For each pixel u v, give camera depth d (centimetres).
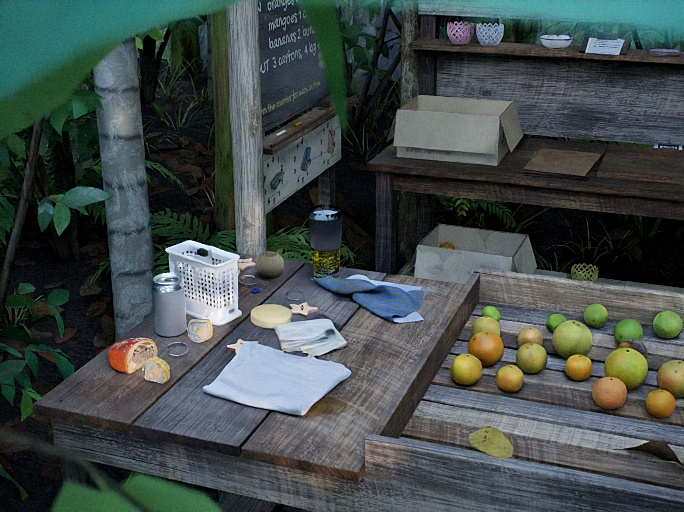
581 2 11.7
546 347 207.5
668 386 184.8
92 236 397.0
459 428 177.4
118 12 14.5
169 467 177.1
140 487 36.6
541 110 370.6
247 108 249.4
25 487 268.8
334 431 171.8
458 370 189.6
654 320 210.5
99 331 332.6
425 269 363.9
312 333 203.0
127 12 14.4
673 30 11.3
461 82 377.8
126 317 306.5
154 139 507.4
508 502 154.2
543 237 475.1
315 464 162.7
